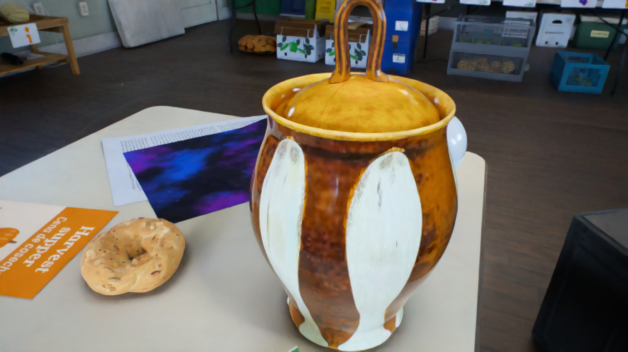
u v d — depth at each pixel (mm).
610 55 4423
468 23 3484
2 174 2085
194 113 772
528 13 4687
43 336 336
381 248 244
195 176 563
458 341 335
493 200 1913
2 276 395
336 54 259
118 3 4302
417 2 3556
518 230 1715
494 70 3616
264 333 341
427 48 4641
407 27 3548
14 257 418
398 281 262
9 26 3192
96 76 3587
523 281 1457
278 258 271
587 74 3240
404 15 3517
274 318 354
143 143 654
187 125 721
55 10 3870
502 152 2353
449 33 5417
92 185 543
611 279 973
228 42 4826
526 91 3324
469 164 603
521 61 3811
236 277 397
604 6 2983
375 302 274
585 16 4541
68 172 573
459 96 3202
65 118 2742
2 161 2207
